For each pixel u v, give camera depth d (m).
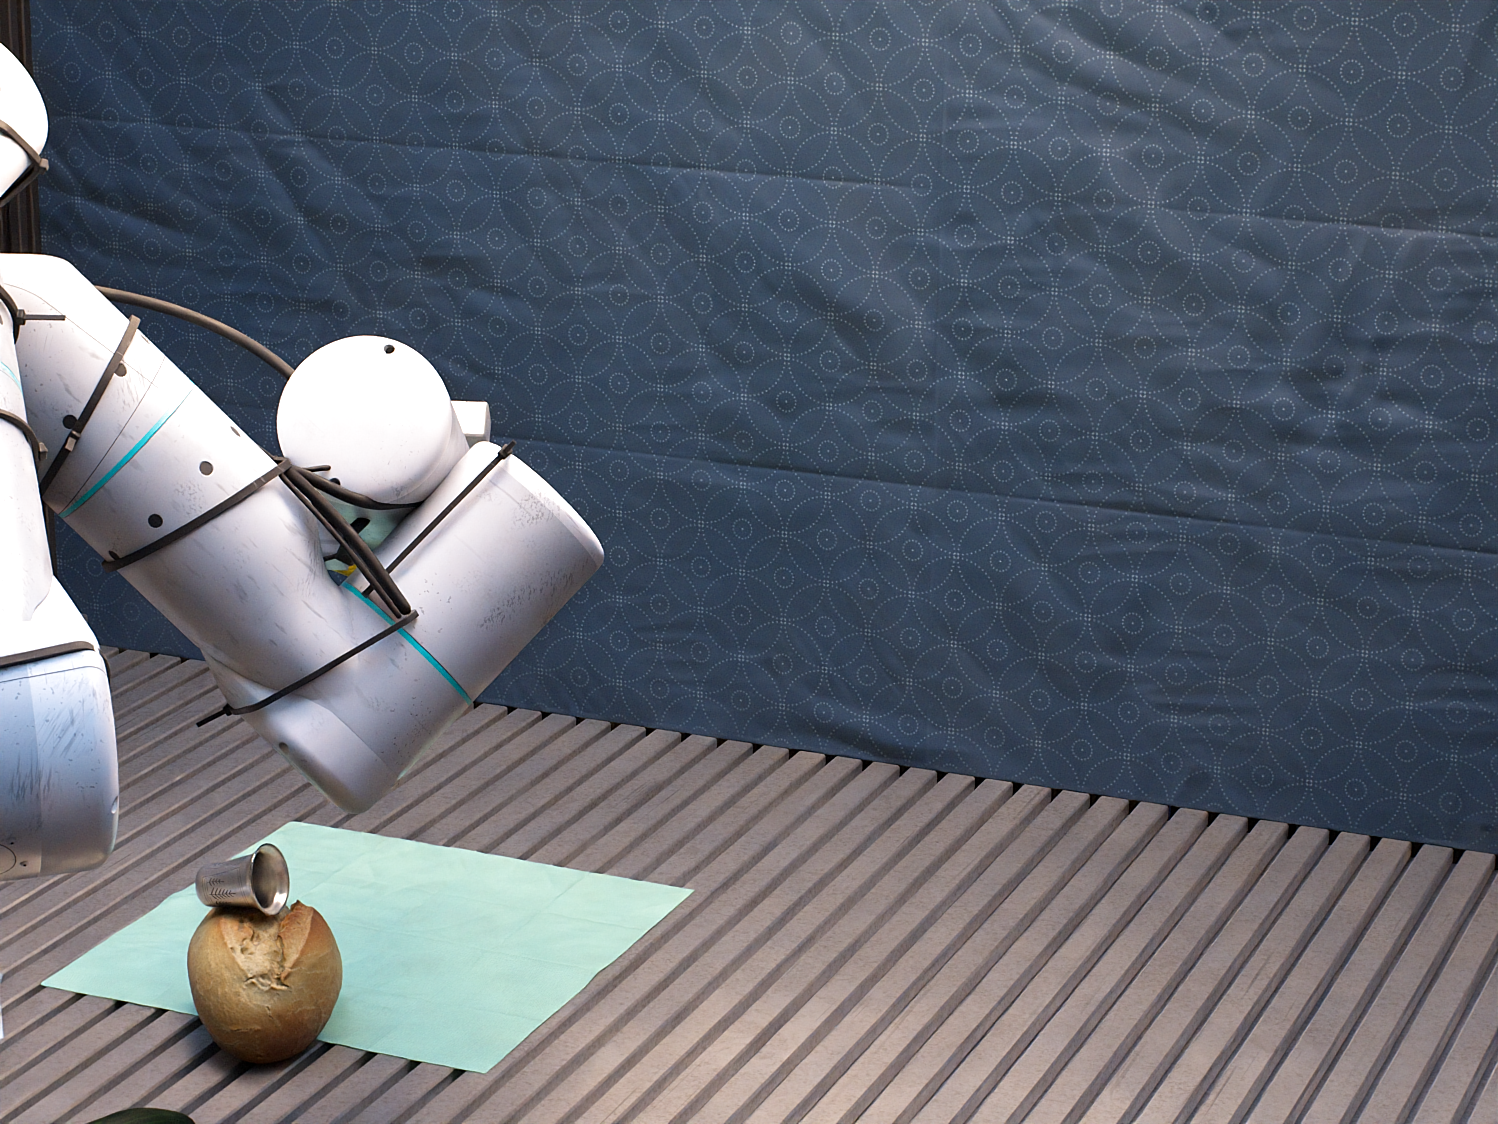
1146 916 2.386
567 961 2.292
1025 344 2.544
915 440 2.599
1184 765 2.584
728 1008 2.228
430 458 1.903
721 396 2.653
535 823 2.547
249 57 2.736
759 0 2.554
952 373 2.573
